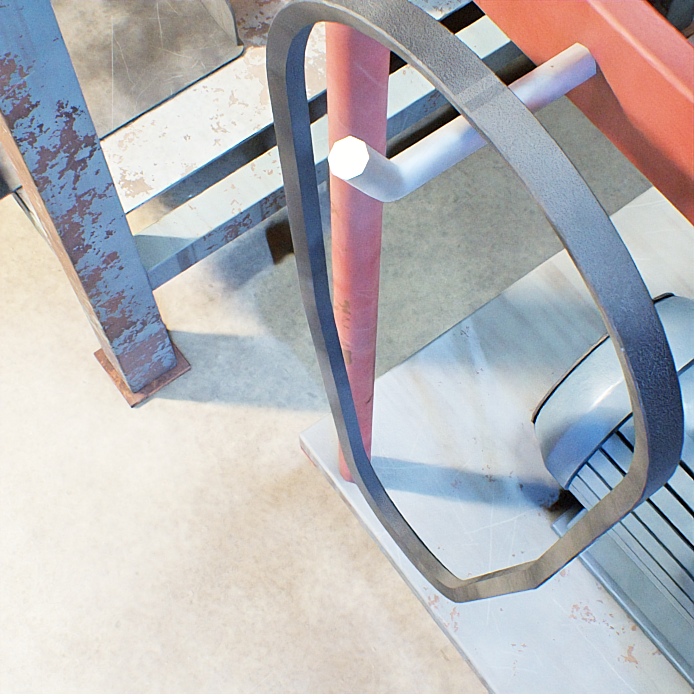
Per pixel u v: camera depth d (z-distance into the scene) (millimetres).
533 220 1155
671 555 766
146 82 990
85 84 990
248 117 979
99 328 968
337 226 550
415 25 295
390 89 995
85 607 1009
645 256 986
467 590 593
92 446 1066
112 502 1046
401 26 296
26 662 991
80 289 905
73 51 1003
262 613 1006
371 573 1019
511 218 1156
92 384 1090
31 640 999
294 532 1034
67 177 759
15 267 1139
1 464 1060
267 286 1129
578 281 978
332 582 1016
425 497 906
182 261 951
